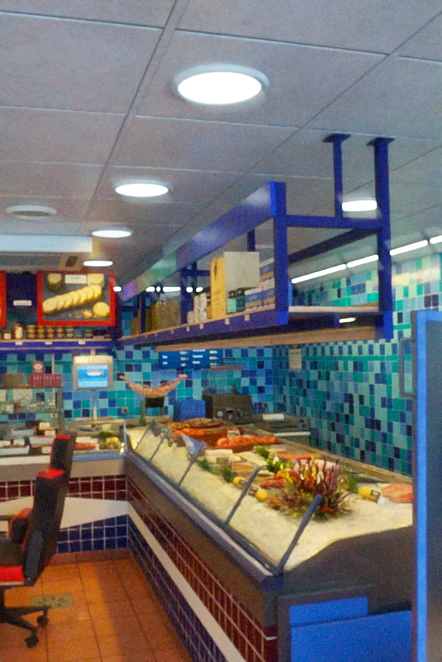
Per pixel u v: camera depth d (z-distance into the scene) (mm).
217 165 2804
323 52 1757
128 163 2747
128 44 1690
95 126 2296
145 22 1579
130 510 5783
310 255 3111
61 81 1910
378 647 2560
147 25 1594
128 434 6404
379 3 1507
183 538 3833
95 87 1960
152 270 4539
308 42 1698
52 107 2109
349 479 3417
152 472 4831
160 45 1695
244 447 5068
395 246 5031
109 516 5864
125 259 5449
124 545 5890
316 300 7652
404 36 1669
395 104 2137
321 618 2538
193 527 3548
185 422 6856
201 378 8758
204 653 3403
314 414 7733
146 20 1570
